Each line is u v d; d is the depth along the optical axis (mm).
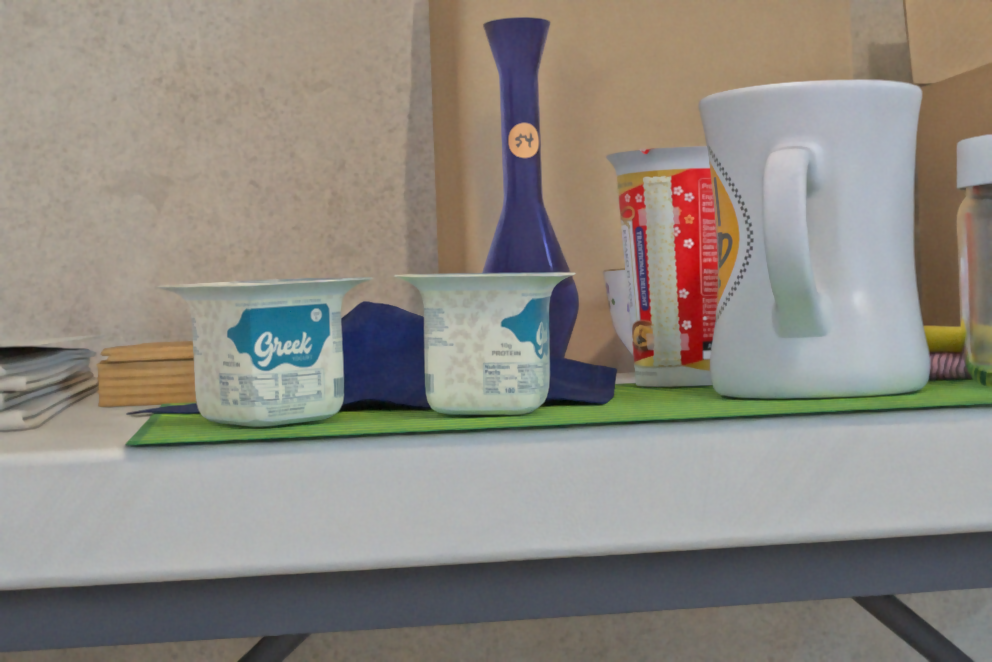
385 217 1188
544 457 561
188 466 543
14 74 1148
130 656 1163
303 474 548
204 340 596
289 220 1177
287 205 1177
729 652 1228
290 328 585
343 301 1184
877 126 634
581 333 1008
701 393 714
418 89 1191
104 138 1158
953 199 1070
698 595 600
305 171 1179
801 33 1028
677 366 771
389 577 583
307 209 1179
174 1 1164
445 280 590
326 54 1181
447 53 1053
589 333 1009
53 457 537
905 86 640
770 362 637
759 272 644
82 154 1155
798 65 1028
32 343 692
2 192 1147
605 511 564
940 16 1142
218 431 581
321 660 1183
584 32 1007
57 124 1153
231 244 1171
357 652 1187
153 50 1162
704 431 569
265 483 547
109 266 1159
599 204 1009
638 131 1012
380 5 1186
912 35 1137
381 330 738
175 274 1166
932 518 582
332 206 1182
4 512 534
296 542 548
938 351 750
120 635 569
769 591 604
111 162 1158
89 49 1156
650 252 770
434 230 1193
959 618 1256
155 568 541
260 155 1174
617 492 564
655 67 1014
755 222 644
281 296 580
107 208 1158
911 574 612
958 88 1055
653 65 1014
